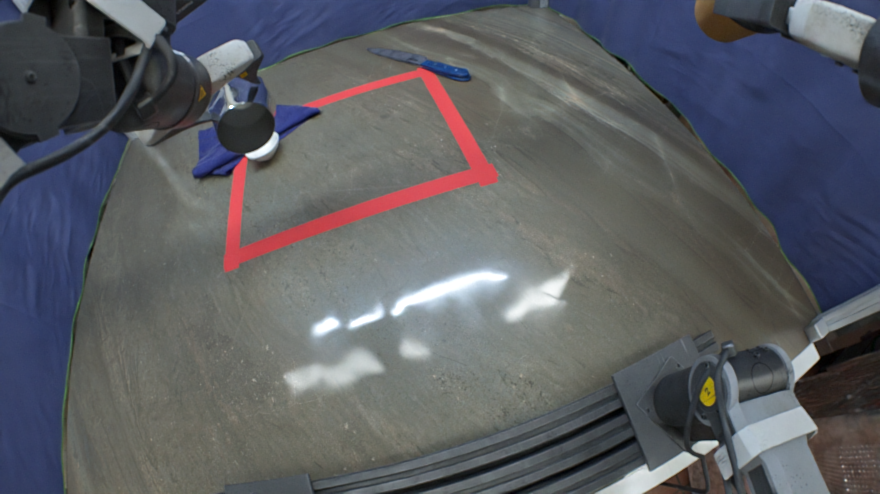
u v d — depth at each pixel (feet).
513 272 1.529
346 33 2.731
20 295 1.179
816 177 1.136
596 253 1.539
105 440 1.205
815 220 1.173
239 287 1.599
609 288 1.453
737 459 0.564
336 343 1.433
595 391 1.231
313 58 2.643
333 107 2.217
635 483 1.061
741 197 1.632
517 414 1.244
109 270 1.750
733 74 1.403
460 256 1.586
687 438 0.811
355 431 1.252
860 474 1.060
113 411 1.287
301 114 2.124
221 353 1.435
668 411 0.981
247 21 2.231
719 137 1.680
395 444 1.222
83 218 1.834
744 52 1.266
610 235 1.578
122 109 0.368
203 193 1.962
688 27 1.571
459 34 2.606
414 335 1.429
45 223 1.462
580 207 1.665
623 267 1.494
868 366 2.038
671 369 1.131
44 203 1.454
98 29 0.319
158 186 2.080
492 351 1.372
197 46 2.249
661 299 1.402
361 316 1.484
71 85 0.292
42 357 1.232
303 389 1.343
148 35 0.380
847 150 0.922
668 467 1.068
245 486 1.041
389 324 1.459
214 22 2.133
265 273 1.625
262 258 1.669
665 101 5.636
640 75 2.194
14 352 1.045
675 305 1.380
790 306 1.288
